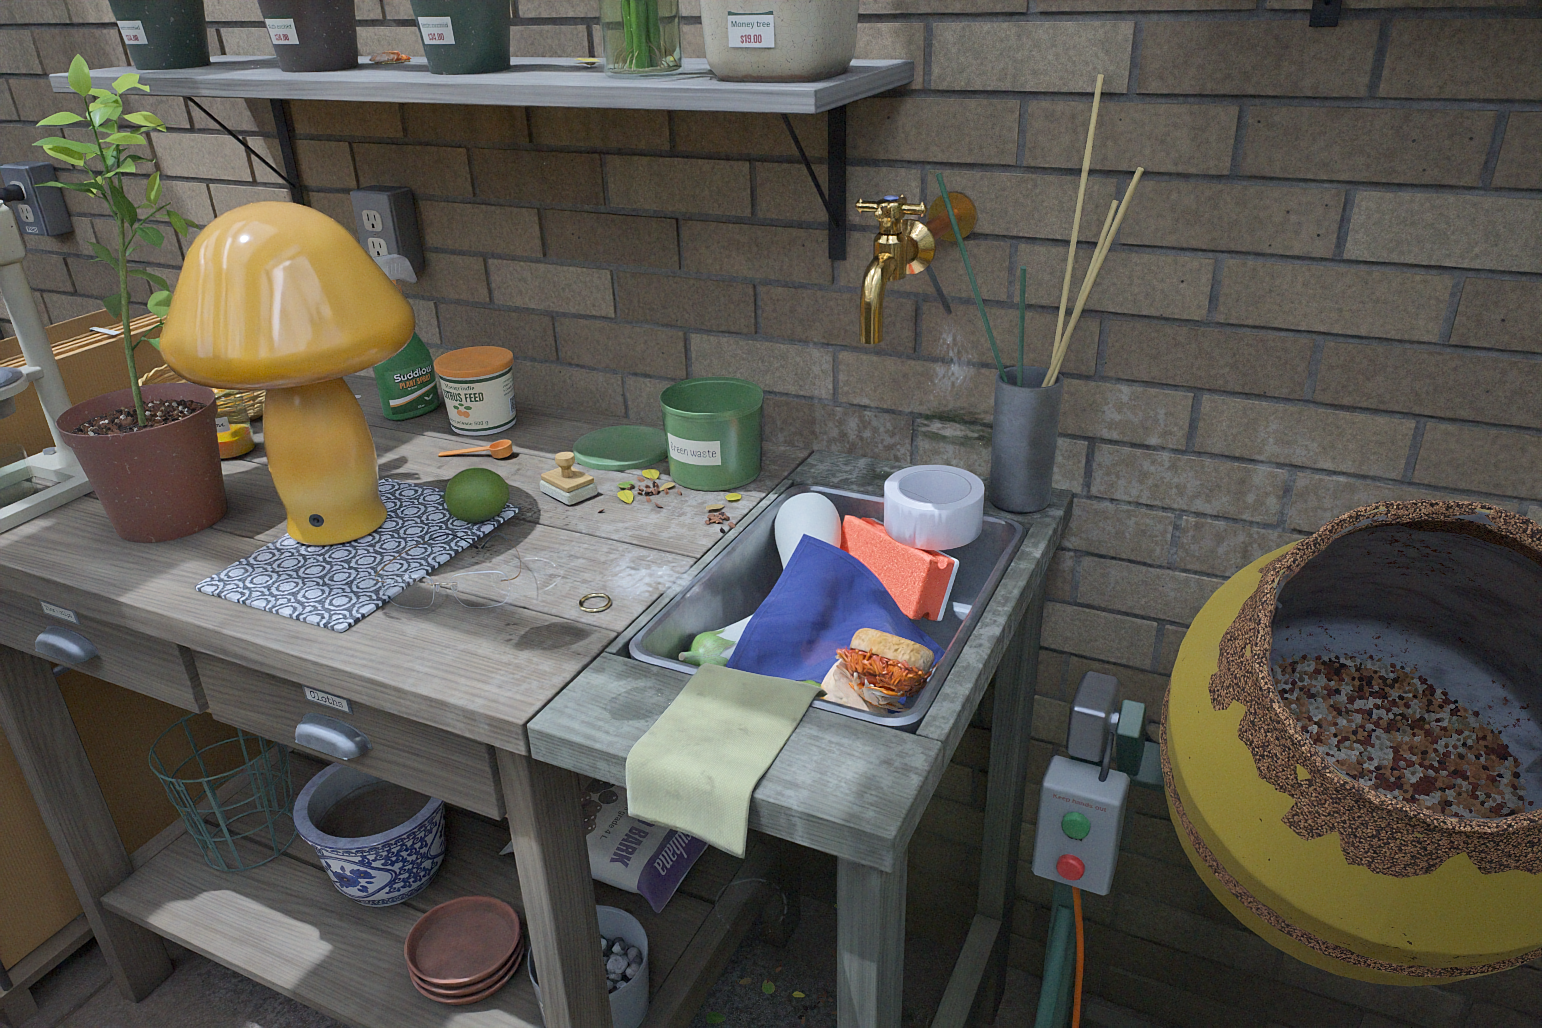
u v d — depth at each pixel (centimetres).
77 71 107.5
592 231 145.5
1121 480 128.3
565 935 111.0
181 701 122.6
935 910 172.5
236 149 167.5
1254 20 103.3
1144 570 131.9
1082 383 125.1
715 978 150.4
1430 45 97.8
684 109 102.4
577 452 139.8
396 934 152.7
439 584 106.7
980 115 117.4
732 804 83.6
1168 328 118.4
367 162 157.2
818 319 136.5
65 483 134.8
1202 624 87.1
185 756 189.1
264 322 102.7
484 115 145.0
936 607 116.8
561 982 112.6
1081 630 139.0
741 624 111.6
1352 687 103.0
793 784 84.2
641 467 137.2
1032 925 165.3
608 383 155.5
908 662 95.8
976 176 120.2
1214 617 85.4
